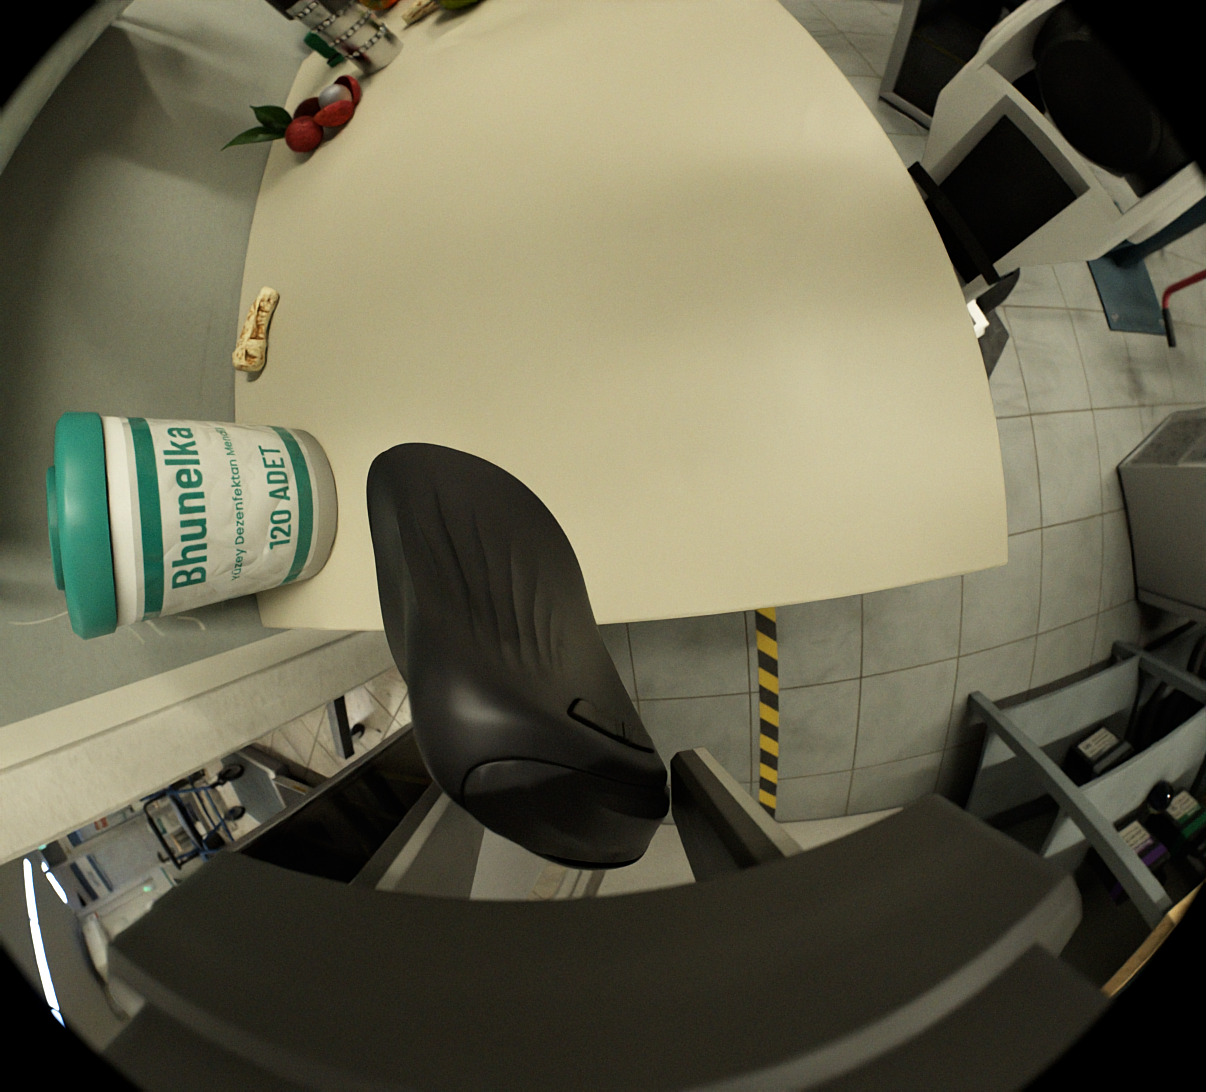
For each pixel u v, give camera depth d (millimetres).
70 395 128
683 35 128
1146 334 362
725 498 160
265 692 261
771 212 137
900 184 113
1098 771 362
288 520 191
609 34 140
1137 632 476
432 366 198
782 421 149
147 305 179
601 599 181
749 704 954
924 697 793
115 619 104
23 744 68
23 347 83
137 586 111
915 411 130
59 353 113
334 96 180
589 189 161
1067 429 579
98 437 92
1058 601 626
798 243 136
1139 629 472
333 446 227
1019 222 137
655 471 168
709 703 987
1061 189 87
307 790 1565
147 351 187
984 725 724
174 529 126
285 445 198
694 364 158
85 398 140
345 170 213
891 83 507
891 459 136
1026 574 669
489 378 188
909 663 806
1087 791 266
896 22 440
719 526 162
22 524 96
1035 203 115
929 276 118
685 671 1000
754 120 130
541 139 165
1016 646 686
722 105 133
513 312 180
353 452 221
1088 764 408
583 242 166
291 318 237
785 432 149
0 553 79
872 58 549
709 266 150
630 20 134
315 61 232
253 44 164
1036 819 526
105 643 149
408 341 201
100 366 149
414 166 192
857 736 862
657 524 170
